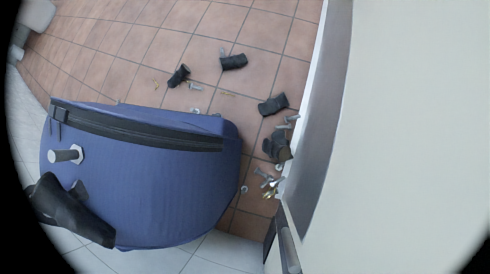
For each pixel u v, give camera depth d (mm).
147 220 119
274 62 530
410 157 75
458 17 54
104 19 596
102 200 98
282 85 511
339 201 136
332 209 141
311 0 603
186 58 533
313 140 300
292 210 268
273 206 420
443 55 65
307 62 532
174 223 141
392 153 92
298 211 234
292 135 473
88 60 537
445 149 53
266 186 436
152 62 530
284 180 439
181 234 145
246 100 498
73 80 511
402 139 87
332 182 167
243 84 511
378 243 67
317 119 318
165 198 139
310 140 321
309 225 173
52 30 610
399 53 111
